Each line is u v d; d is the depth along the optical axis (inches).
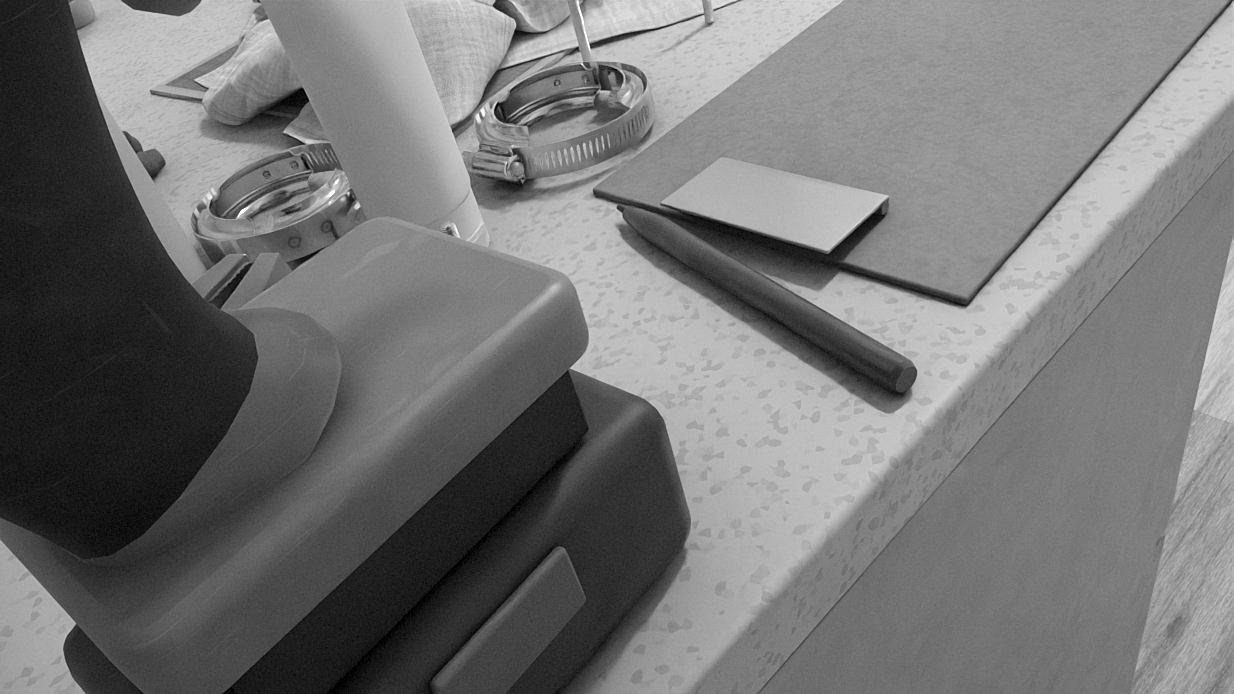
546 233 14.00
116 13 29.51
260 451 5.87
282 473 5.95
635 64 17.91
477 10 17.96
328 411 6.15
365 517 6.01
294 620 5.82
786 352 10.87
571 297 6.97
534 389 6.89
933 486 10.21
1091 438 13.92
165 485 5.55
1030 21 15.45
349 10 11.29
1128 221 11.60
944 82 14.55
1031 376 11.13
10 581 10.83
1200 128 12.43
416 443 6.16
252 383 5.89
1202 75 13.33
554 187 15.00
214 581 5.43
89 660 7.19
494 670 6.99
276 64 18.51
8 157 4.50
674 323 11.72
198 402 5.59
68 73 4.73
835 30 16.82
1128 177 11.94
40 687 9.54
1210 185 13.62
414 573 6.66
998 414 10.82
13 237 4.60
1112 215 11.45
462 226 13.36
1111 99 13.16
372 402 6.34
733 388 10.61
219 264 13.59
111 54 26.19
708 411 10.42
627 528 8.00
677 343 11.42
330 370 6.27
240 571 5.48
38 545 5.99
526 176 15.09
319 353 6.32
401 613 6.67
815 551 8.80
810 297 11.52
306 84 11.61
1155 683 42.23
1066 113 13.14
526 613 7.09
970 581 12.34
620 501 7.80
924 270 11.25
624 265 12.92
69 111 4.74
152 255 5.31
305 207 14.76
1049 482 13.24
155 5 5.28
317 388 6.16
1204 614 44.11
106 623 5.36
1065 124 12.94
